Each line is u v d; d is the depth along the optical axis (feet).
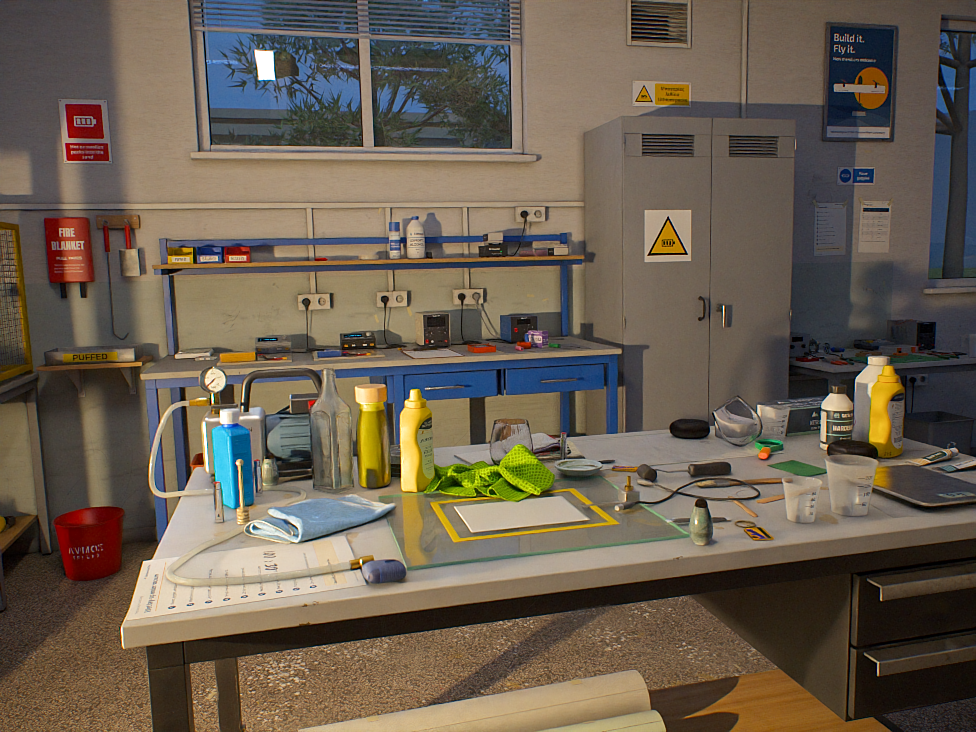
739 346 12.722
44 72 11.345
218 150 12.266
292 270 12.344
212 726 7.345
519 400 13.715
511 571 3.592
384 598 3.383
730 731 6.081
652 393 12.443
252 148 12.384
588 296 13.550
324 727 5.579
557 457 5.546
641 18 14.169
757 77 14.080
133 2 11.515
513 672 8.183
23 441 11.862
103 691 8.009
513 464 5.005
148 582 3.563
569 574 3.584
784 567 3.982
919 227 15.296
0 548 9.958
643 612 9.506
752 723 6.178
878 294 15.251
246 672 8.316
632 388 12.348
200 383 5.106
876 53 14.591
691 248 12.306
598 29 13.263
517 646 8.737
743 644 8.660
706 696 6.575
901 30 14.677
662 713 6.344
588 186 13.275
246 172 12.174
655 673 8.095
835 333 15.120
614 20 13.312
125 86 11.621
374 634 3.494
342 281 12.730
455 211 13.042
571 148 13.398
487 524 4.188
